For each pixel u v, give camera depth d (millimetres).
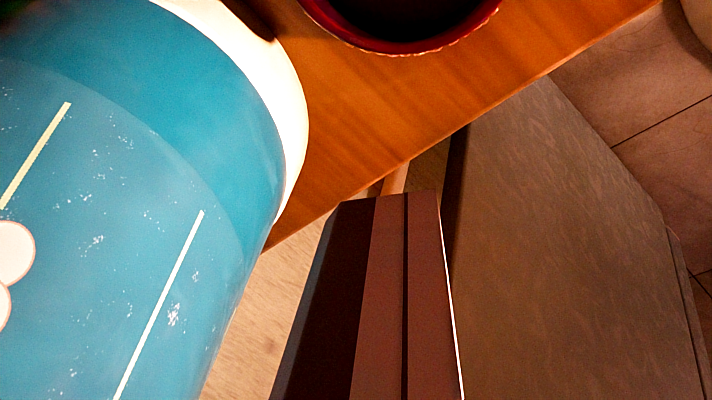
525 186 716
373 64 201
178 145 151
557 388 559
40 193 119
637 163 1111
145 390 125
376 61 200
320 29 196
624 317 753
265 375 315
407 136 218
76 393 109
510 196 674
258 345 321
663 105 1021
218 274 156
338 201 247
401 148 222
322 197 248
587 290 708
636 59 977
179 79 160
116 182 132
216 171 160
